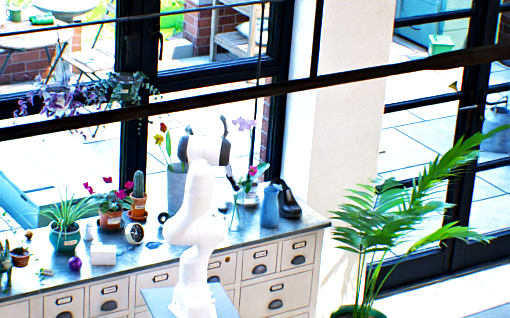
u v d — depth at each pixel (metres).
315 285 6.450
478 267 7.914
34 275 5.682
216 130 5.392
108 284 5.797
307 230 6.254
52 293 5.658
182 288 5.511
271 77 6.656
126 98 5.947
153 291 5.686
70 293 5.708
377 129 6.672
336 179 6.648
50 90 5.810
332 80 2.443
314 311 6.510
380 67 2.501
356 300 6.637
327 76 2.441
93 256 5.784
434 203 6.782
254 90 2.361
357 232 6.253
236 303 6.225
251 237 6.124
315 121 6.441
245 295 6.237
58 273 5.711
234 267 6.140
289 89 2.397
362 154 6.680
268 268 6.252
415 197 6.503
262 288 6.277
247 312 6.282
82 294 5.743
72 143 7.761
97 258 5.790
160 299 5.629
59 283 5.634
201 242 5.432
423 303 7.500
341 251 6.846
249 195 6.384
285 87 2.392
